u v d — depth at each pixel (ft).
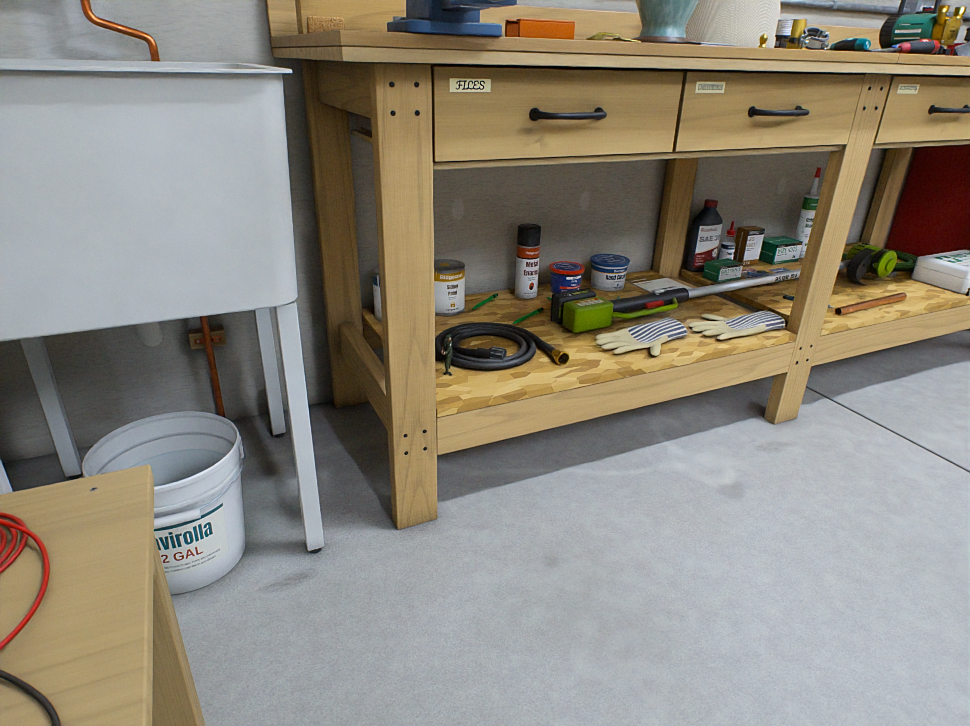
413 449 4.033
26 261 2.683
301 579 3.840
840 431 5.555
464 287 5.487
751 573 3.975
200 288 3.035
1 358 4.548
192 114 2.706
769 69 3.817
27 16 3.862
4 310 2.728
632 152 3.819
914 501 4.678
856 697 3.208
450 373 4.413
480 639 3.474
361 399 5.771
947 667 3.383
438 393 4.176
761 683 3.268
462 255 5.793
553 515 4.436
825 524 4.418
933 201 7.773
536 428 4.420
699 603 3.743
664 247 6.578
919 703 3.186
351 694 3.157
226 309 3.131
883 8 6.640
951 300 6.118
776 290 6.265
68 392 4.832
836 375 6.564
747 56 3.703
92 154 2.617
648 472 4.929
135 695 1.170
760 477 4.905
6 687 1.178
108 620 1.322
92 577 1.429
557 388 4.347
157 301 2.977
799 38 4.160
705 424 5.608
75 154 2.592
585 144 3.660
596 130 3.653
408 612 3.631
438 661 3.341
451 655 3.377
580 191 6.053
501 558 4.042
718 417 5.725
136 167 2.704
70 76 2.475
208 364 5.203
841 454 5.224
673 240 6.592
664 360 4.724
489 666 3.321
